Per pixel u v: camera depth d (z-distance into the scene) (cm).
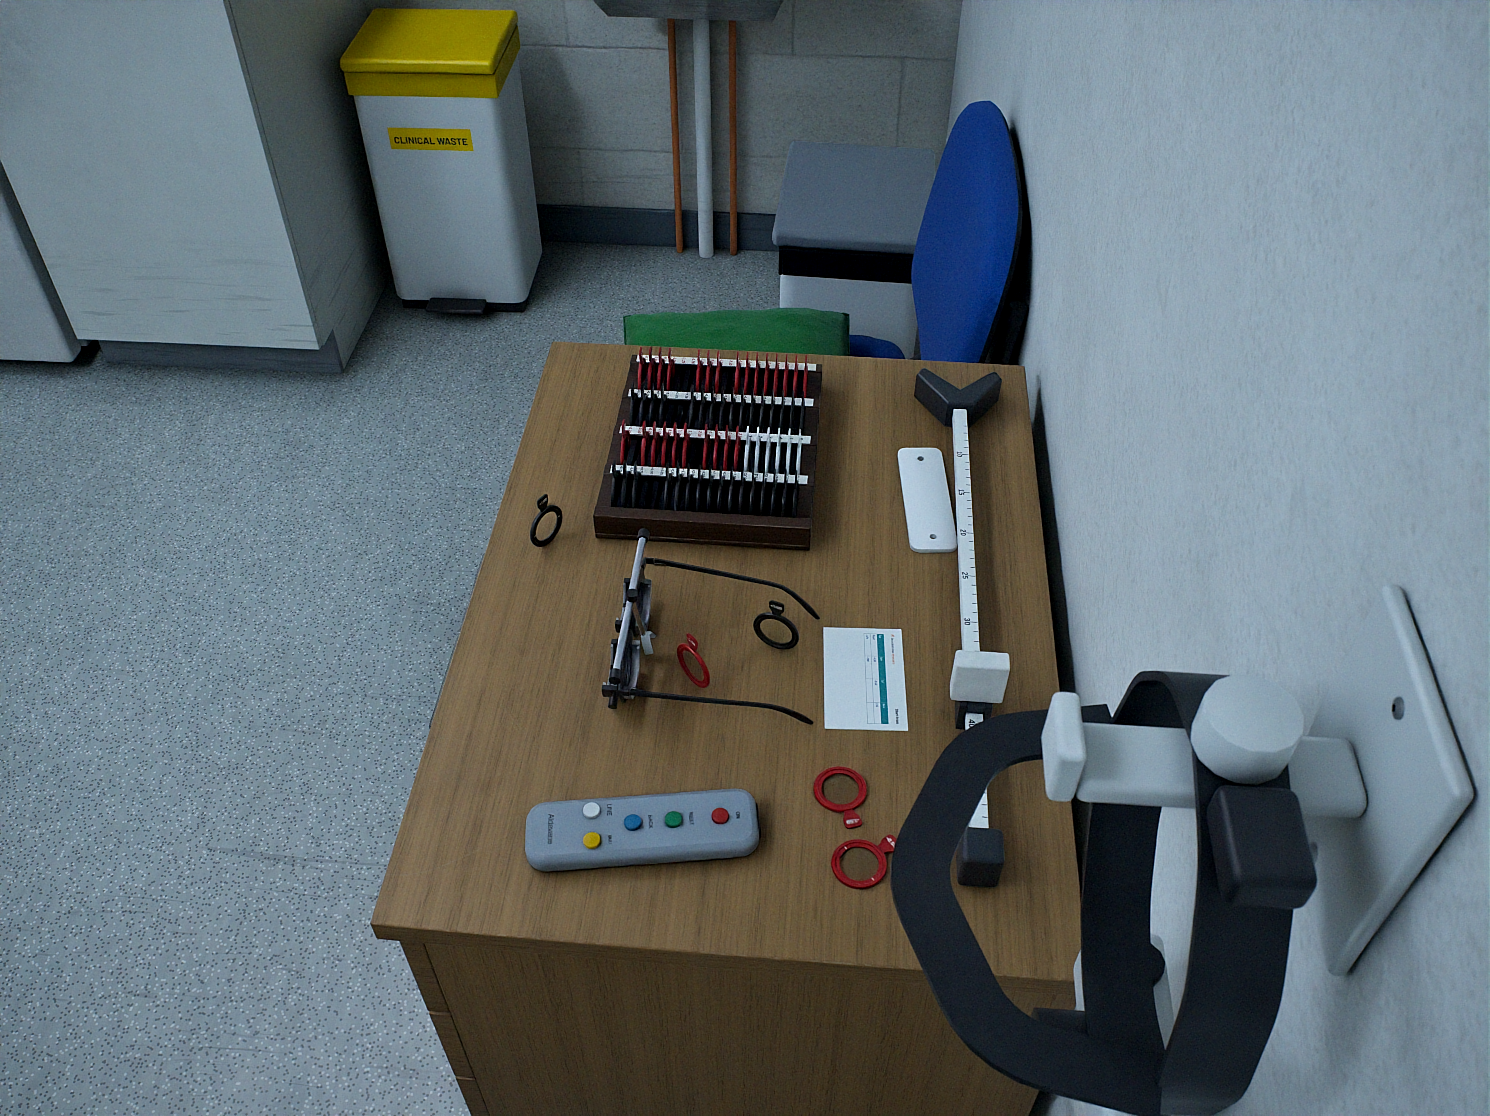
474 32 237.7
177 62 204.5
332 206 245.6
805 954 83.4
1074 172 114.8
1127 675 84.6
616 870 87.7
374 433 243.5
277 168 220.1
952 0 244.2
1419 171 45.2
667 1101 103.2
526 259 265.9
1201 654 68.5
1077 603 102.5
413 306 271.2
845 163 202.8
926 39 250.1
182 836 181.9
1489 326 39.7
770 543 108.7
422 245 259.0
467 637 102.3
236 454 239.4
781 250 191.1
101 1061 158.8
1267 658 58.3
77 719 196.3
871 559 108.3
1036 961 83.0
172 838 181.6
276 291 235.7
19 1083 156.7
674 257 285.1
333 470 236.2
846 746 94.9
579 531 110.7
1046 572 107.2
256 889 176.0
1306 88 57.1
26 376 256.5
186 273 234.4
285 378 255.4
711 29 252.5
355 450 240.1
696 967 85.9
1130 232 91.2
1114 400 93.4
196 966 168.0
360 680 201.8
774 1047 94.0
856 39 251.4
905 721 96.4
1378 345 48.1
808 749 94.7
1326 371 53.2
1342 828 46.6
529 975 89.0
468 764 93.8
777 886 86.9
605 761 94.0
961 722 94.8
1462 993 38.7
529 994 91.2
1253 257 63.5
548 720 96.6
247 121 211.2
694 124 267.4
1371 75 49.8
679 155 269.8
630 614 95.2
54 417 247.4
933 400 120.1
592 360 127.4
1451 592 41.3
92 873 177.6
